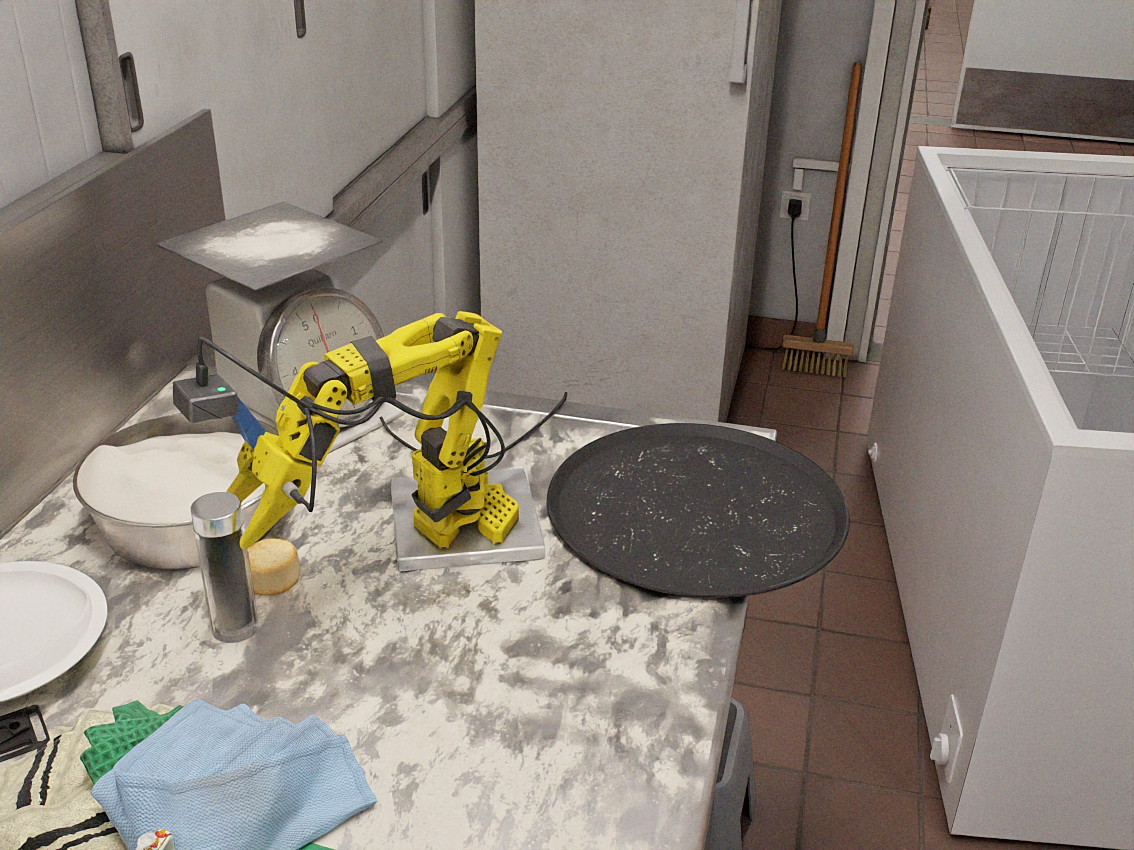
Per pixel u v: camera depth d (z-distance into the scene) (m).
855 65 3.157
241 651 1.139
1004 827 2.065
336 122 2.115
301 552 1.270
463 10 2.623
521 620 1.185
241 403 1.059
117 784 0.892
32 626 1.145
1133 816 2.022
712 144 2.613
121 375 1.467
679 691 1.105
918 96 5.951
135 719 0.984
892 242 4.363
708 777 1.019
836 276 3.451
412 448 1.439
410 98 2.453
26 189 1.319
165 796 0.891
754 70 2.574
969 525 2.095
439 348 1.111
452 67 2.604
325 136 2.023
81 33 1.376
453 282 2.824
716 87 2.549
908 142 5.338
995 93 5.377
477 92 2.677
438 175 2.630
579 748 1.043
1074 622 1.828
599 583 1.236
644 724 1.069
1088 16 5.136
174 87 1.553
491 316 2.955
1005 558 1.870
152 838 0.831
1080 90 5.289
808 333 3.581
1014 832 2.068
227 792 0.919
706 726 1.069
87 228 1.359
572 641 1.160
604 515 1.336
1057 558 1.772
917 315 2.646
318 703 1.084
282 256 1.388
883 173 3.291
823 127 3.278
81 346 1.379
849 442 3.198
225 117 1.690
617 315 2.873
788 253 3.481
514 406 1.536
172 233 1.536
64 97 1.361
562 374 2.991
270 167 1.844
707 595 1.206
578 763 1.029
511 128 2.701
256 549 1.222
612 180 2.707
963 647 2.080
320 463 1.078
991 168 2.728
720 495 1.373
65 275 1.332
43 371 1.317
